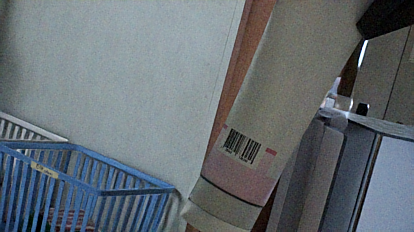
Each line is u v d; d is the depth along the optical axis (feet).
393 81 24.418
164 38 6.663
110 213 5.872
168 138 6.582
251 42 6.287
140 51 6.814
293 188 7.993
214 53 6.348
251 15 6.181
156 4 6.734
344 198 7.799
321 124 7.794
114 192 5.820
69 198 5.881
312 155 7.800
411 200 7.709
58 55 7.407
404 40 24.284
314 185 7.732
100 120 7.050
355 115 8.647
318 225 7.524
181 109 6.517
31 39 7.636
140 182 6.639
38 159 6.947
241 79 6.322
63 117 7.326
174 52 6.592
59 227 6.157
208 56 6.382
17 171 6.230
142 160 6.736
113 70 6.989
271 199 7.960
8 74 7.805
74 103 7.252
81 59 7.228
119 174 6.773
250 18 6.182
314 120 7.873
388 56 24.558
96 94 7.095
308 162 7.831
